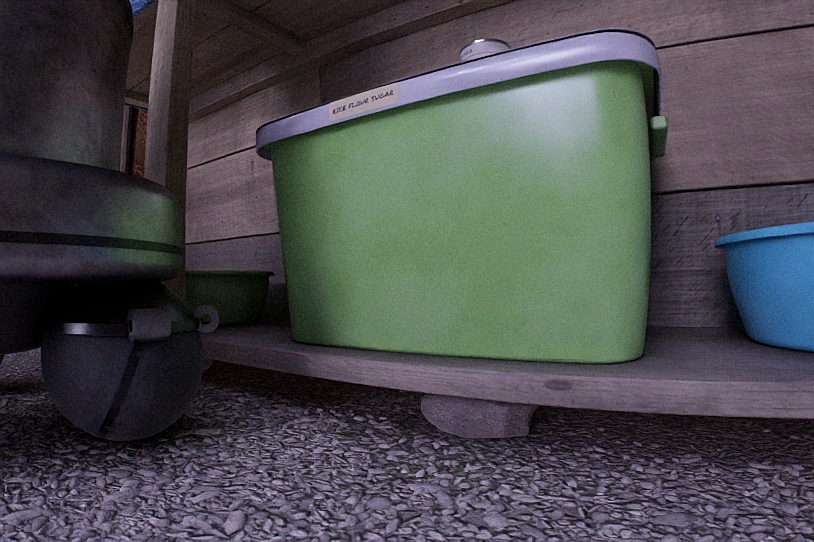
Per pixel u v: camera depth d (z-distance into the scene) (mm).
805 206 466
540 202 415
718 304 565
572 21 726
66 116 350
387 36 989
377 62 1036
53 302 413
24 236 287
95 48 381
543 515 259
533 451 377
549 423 452
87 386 358
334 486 339
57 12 331
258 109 1317
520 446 394
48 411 516
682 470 279
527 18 788
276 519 285
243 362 631
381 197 541
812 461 227
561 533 233
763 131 509
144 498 307
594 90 369
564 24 738
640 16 637
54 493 298
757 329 366
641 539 205
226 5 923
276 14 993
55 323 368
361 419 520
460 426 430
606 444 366
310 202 616
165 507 296
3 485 297
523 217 428
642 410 305
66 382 361
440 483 330
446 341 492
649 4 623
